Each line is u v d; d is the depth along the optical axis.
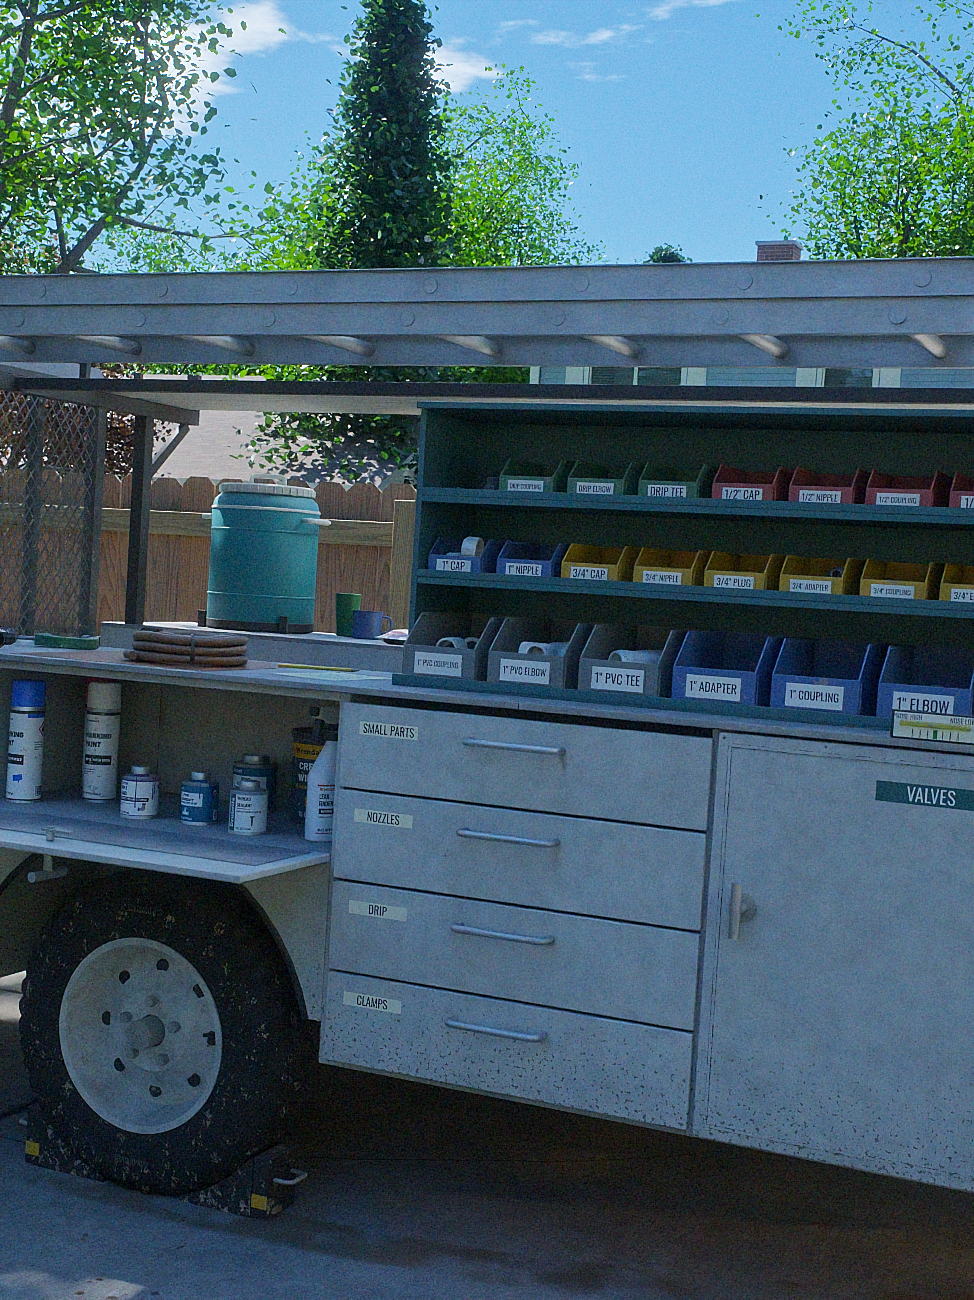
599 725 3.167
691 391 3.673
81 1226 3.023
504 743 2.744
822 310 2.909
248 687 3.004
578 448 3.182
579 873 2.737
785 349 3.327
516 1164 3.476
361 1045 2.904
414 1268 2.927
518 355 3.586
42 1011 3.246
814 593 2.777
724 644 3.055
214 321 3.408
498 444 3.248
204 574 6.683
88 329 3.534
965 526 2.740
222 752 3.527
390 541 6.302
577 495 2.943
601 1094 2.727
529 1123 3.742
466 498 3.029
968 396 3.437
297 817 3.262
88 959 3.202
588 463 3.050
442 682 2.971
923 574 2.911
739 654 3.044
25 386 4.401
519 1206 3.245
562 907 2.750
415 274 3.255
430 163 35.729
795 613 3.018
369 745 2.889
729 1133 2.641
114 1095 3.233
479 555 3.081
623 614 3.150
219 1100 3.087
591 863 2.728
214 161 23.033
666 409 2.854
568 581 2.952
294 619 5.011
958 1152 2.501
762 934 2.615
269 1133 3.103
